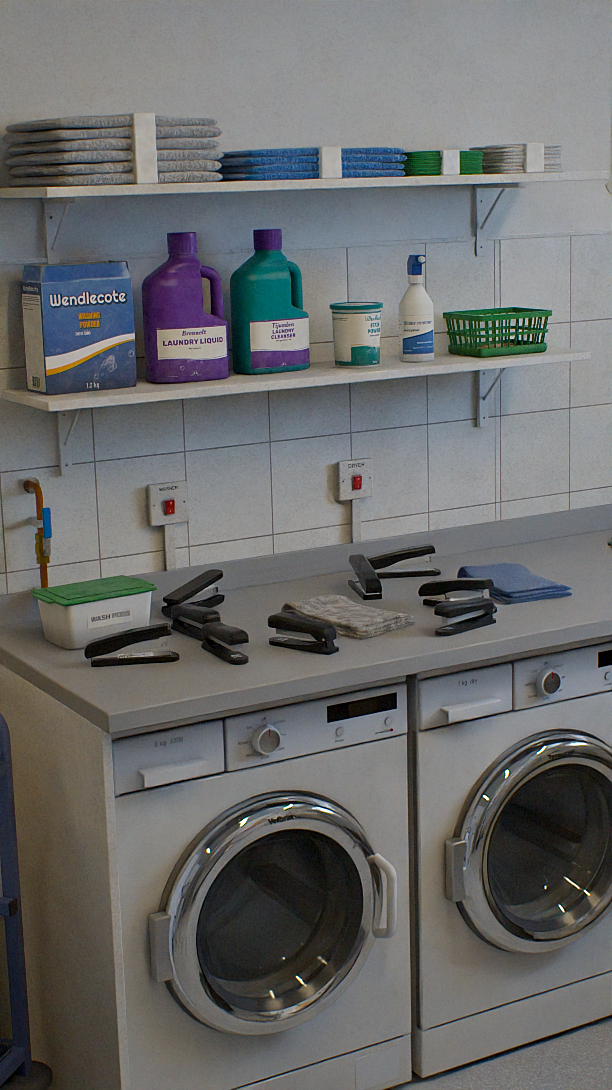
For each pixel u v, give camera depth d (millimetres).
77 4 3256
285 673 2992
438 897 3295
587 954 3518
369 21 3575
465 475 3893
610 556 3823
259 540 3652
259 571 3638
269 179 3214
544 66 3815
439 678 3204
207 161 3150
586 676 3382
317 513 3713
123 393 3196
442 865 3287
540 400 3963
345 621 3240
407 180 3339
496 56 3747
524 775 3288
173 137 3110
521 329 3785
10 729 3227
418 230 3724
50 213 3288
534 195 3862
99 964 2975
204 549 3589
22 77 3226
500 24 3738
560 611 3360
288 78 3504
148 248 3414
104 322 3230
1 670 3228
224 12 3409
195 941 2992
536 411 3963
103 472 3443
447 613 3189
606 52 3894
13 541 3372
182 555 3565
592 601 3431
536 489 4002
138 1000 3003
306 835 3094
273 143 3513
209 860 2974
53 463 3386
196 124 3126
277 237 3416
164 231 3425
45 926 3199
